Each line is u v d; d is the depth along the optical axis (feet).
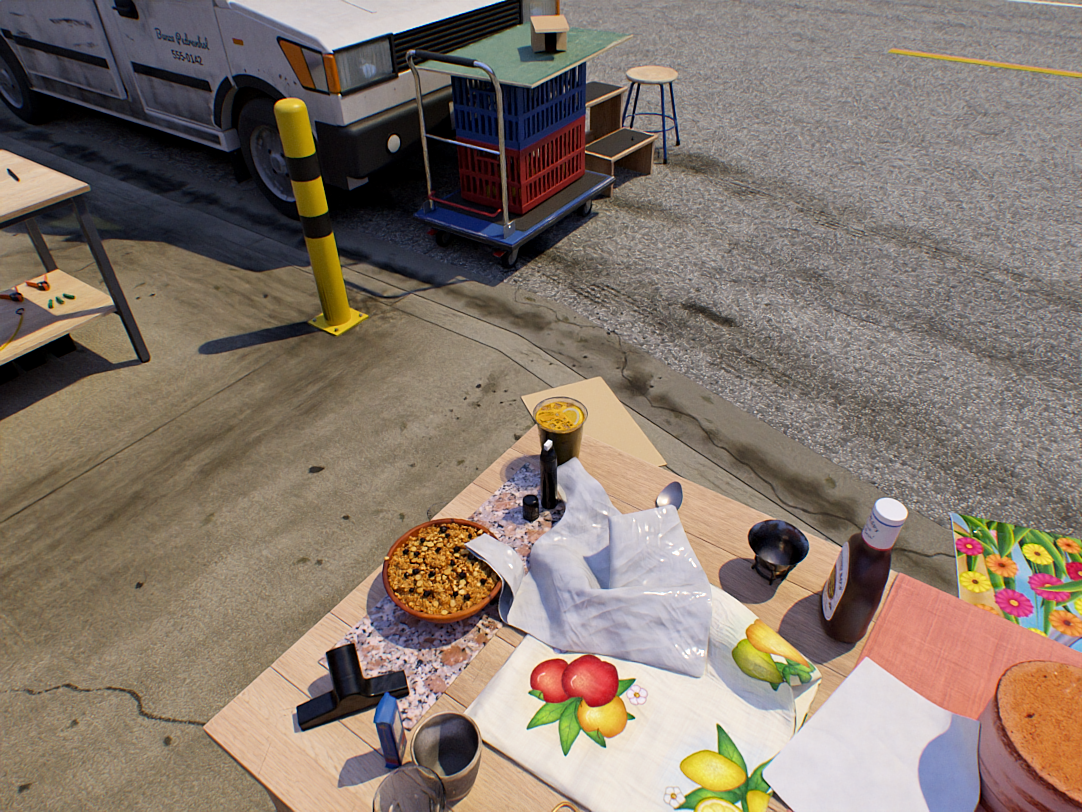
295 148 8.795
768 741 3.207
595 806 3.043
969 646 3.584
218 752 5.770
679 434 8.495
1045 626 6.429
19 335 8.864
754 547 3.850
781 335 9.980
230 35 11.213
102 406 9.116
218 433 8.681
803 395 8.989
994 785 2.932
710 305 10.597
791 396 8.979
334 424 8.760
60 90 15.244
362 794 3.125
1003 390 8.981
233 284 11.348
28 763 5.736
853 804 3.040
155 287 11.328
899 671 3.497
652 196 13.476
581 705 3.384
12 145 16.206
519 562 3.828
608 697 3.414
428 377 9.429
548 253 11.891
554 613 3.687
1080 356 9.475
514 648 3.642
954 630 3.652
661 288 10.987
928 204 12.974
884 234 12.148
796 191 13.507
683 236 12.247
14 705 6.109
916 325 10.095
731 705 3.348
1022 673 3.019
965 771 3.080
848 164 14.413
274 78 11.140
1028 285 10.829
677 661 3.483
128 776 5.643
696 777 3.127
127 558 7.272
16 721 6.002
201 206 13.559
